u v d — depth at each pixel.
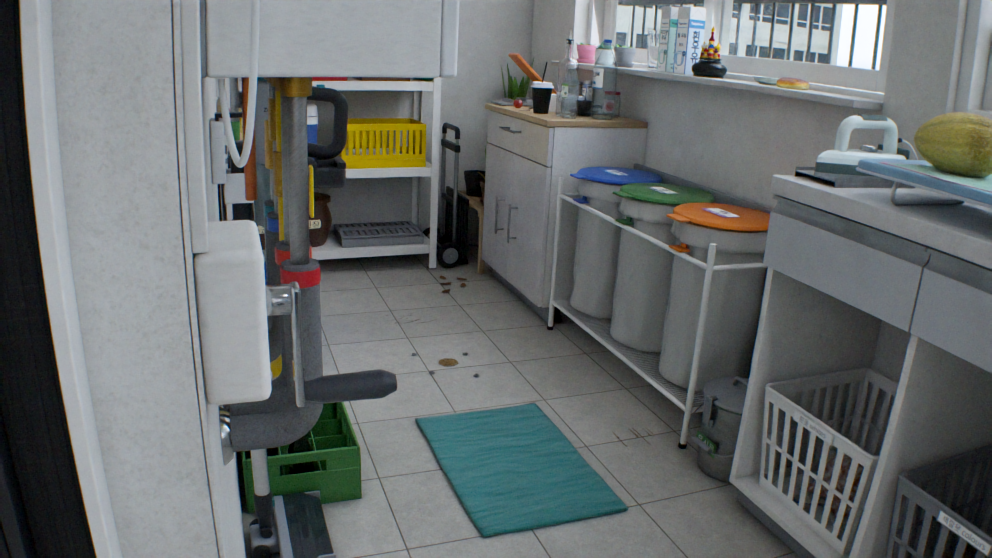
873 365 1.838
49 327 0.449
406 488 1.852
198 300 0.508
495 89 3.836
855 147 1.865
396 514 1.745
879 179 1.483
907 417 1.309
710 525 1.744
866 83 1.896
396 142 3.397
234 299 0.514
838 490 1.604
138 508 0.529
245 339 0.526
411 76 0.708
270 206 1.055
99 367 0.487
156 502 0.533
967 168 1.210
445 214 3.964
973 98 1.548
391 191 3.822
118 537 0.530
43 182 0.407
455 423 2.167
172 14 0.435
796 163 2.087
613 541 1.679
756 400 1.727
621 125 2.795
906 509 1.352
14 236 0.424
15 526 0.463
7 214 0.419
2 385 0.449
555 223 2.837
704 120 2.492
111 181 0.453
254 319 0.524
